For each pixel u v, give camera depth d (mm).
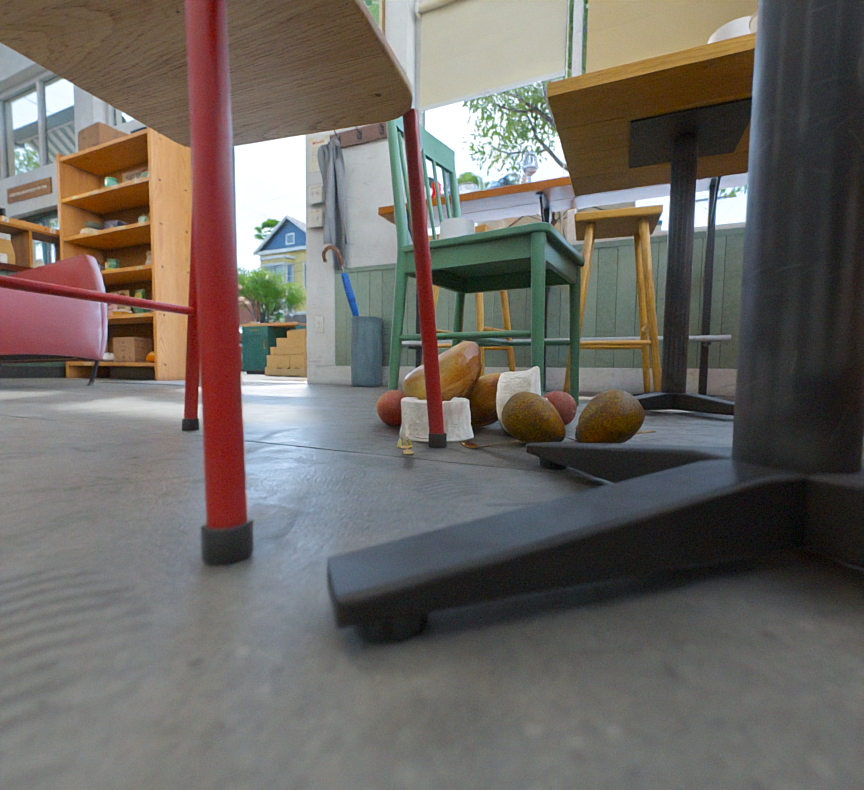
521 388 702
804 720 137
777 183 241
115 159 3680
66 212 3786
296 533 288
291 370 5501
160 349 3354
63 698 143
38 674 154
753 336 255
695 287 2156
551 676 156
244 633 179
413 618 177
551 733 131
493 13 2571
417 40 2806
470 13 2628
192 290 721
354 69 488
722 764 121
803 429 236
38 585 216
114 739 127
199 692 146
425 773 118
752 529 225
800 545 238
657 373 1662
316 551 260
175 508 336
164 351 3383
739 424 266
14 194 4638
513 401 633
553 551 187
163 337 3371
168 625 184
